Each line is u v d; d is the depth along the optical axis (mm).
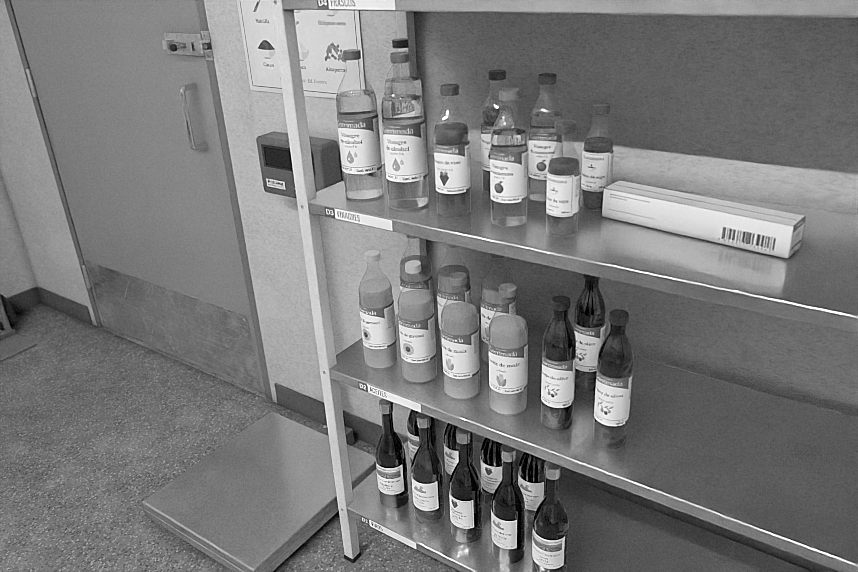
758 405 1434
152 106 2327
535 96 1532
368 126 1385
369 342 1597
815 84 1224
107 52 2354
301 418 2483
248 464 2153
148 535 2021
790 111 1262
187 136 2282
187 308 2680
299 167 1432
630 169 1472
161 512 1988
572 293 1670
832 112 1225
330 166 1860
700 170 1391
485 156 1421
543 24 1460
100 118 2528
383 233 1946
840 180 1258
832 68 1200
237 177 2212
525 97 1546
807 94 1236
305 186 1445
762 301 1001
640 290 1565
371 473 2134
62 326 3185
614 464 1298
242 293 2440
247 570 1805
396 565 1881
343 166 1432
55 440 2439
